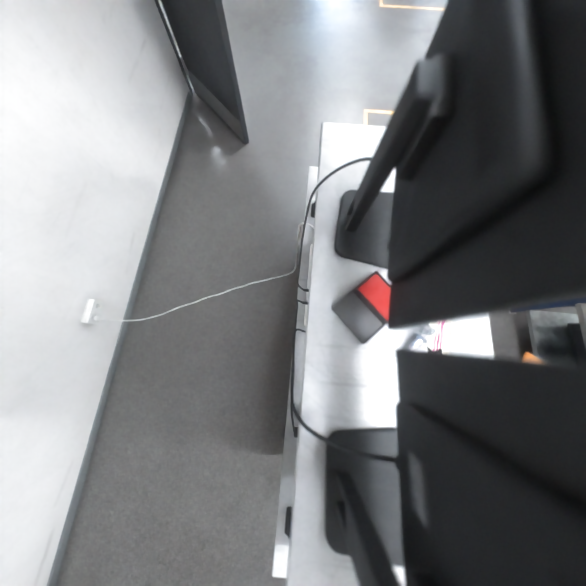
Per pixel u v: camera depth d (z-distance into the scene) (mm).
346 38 2474
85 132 1223
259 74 2337
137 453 1463
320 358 461
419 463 240
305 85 2295
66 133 1127
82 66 1174
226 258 1810
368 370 455
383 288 484
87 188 1264
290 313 1695
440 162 238
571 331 1495
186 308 1707
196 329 1666
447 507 192
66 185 1151
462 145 201
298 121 2173
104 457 1457
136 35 1504
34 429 1110
